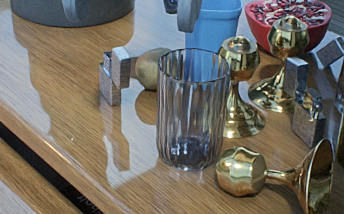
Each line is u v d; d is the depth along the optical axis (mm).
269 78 731
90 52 806
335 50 775
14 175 689
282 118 695
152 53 709
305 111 645
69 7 516
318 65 802
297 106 657
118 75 655
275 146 650
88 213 1046
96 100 710
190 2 498
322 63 795
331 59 784
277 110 705
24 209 644
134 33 858
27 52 799
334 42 773
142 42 836
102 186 586
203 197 578
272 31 686
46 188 673
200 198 577
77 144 639
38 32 848
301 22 694
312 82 765
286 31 676
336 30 2946
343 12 3125
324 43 856
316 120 631
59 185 1197
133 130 664
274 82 719
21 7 873
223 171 565
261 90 722
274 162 627
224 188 574
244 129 663
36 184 677
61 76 752
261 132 670
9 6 914
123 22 885
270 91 716
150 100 715
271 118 694
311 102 635
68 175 622
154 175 602
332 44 776
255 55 635
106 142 644
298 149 647
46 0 844
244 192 567
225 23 693
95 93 723
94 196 594
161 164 617
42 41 826
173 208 564
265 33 793
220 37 703
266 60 808
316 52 797
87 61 786
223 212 562
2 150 725
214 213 561
